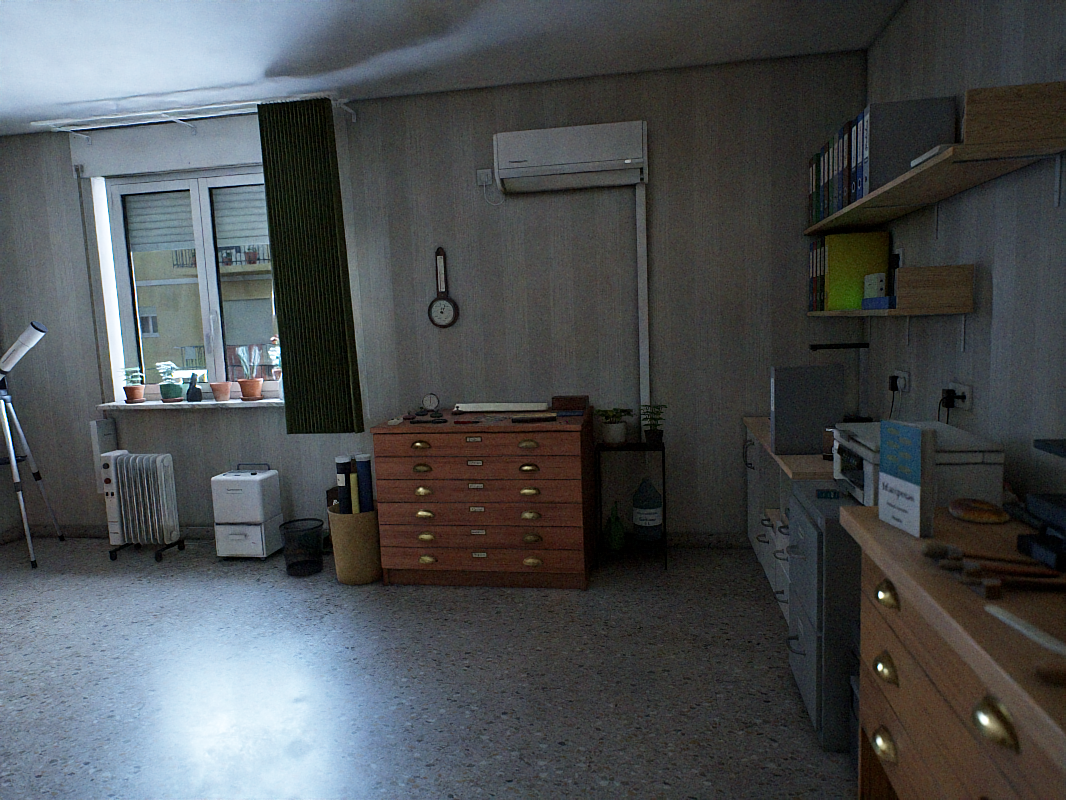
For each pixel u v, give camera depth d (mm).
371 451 4226
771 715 2278
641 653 2733
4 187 4434
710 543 3932
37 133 4350
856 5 3003
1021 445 2107
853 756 1985
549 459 3312
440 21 2994
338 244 3692
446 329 4055
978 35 2328
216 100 3889
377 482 3475
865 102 3542
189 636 3054
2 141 4397
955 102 2471
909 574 1122
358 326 3932
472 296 4006
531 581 3446
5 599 3583
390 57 3371
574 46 3327
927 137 2499
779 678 2506
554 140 3627
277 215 3732
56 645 3018
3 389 4195
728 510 3905
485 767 2071
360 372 3948
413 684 2568
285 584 3635
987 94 1804
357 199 4052
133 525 4149
